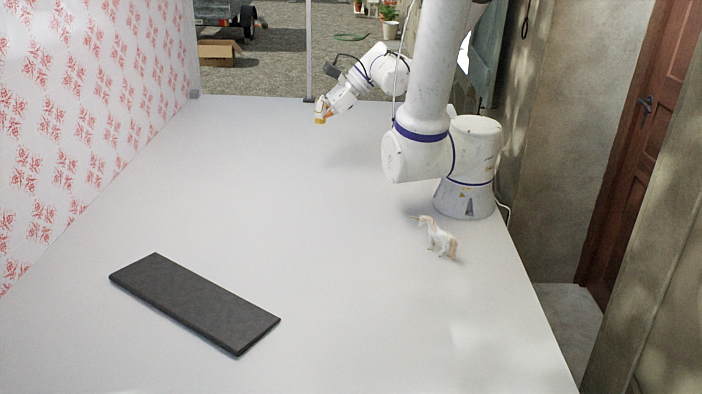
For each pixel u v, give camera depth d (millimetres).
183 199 1674
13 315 1183
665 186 1348
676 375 1300
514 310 1253
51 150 1414
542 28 2239
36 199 1356
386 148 1545
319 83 5848
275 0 11023
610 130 2368
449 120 1455
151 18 2045
